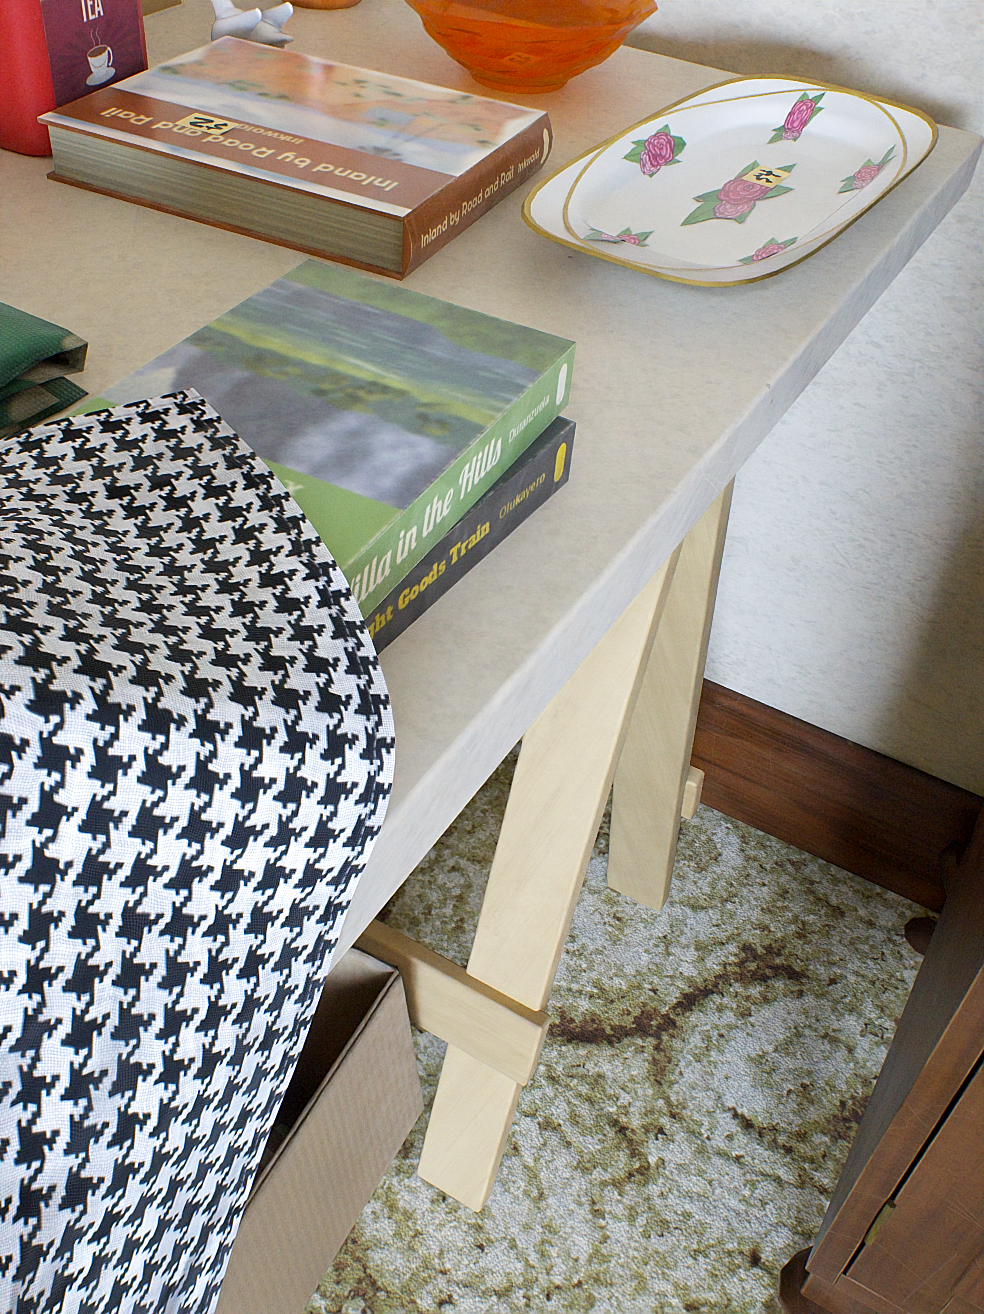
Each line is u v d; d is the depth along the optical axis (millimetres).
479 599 406
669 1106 1077
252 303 439
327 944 315
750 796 1294
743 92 732
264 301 441
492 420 394
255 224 590
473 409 398
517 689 383
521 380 413
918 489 1027
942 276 921
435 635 392
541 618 402
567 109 752
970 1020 608
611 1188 1020
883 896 1262
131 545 327
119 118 611
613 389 511
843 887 1267
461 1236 983
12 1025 242
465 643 390
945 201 731
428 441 382
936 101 858
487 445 395
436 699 371
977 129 855
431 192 571
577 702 763
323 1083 780
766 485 1099
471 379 411
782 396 550
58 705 245
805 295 588
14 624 256
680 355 537
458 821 1295
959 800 1169
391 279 570
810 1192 1030
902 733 1174
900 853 1232
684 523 485
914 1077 662
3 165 633
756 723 1240
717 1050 1120
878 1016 1158
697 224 620
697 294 581
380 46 814
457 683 377
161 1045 273
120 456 363
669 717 959
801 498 1088
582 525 440
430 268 581
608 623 445
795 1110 1083
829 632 1152
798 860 1288
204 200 595
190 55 686
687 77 812
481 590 410
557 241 556
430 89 673
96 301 535
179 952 275
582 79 794
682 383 519
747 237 613
